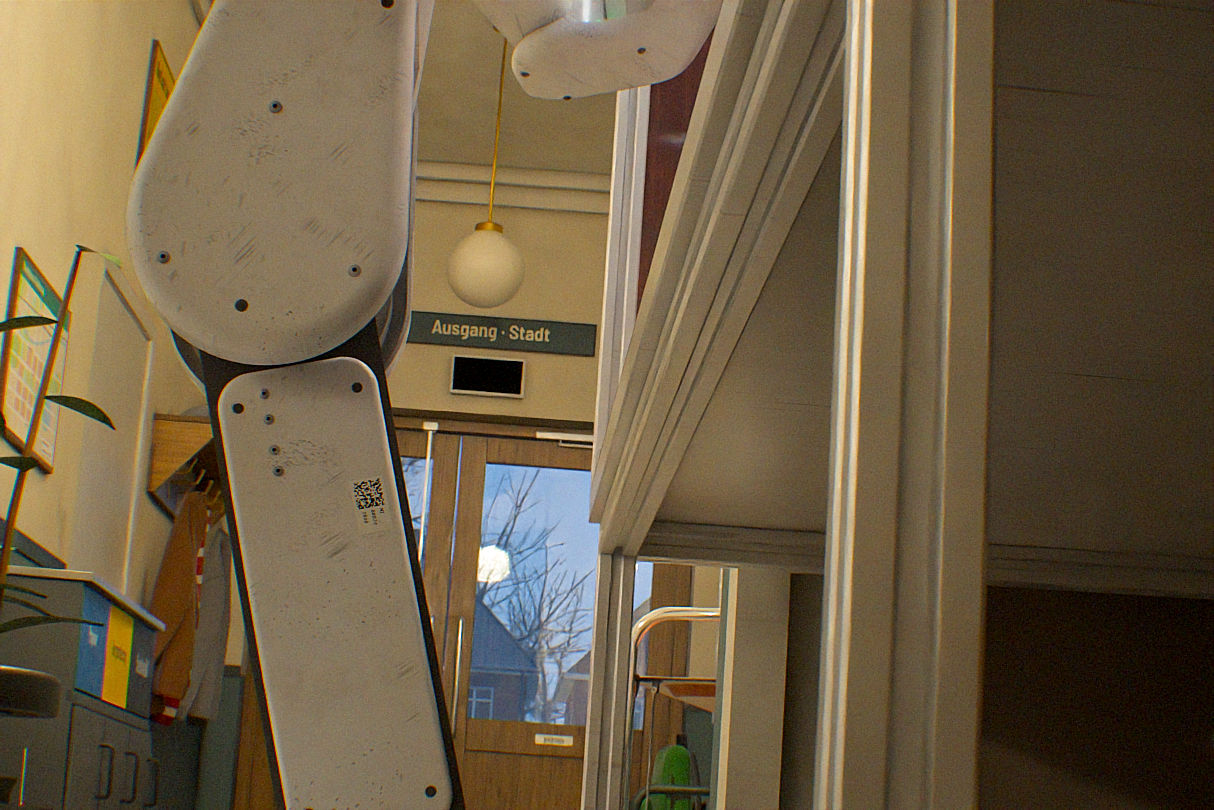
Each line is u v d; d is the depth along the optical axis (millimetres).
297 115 1161
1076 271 1058
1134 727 1968
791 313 1173
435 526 9234
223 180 1150
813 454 1551
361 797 1138
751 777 1937
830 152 910
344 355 1198
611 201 1958
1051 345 1203
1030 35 769
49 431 5503
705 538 1883
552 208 9322
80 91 5619
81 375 5942
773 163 851
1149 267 1042
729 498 1751
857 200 509
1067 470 1552
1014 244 1021
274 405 1180
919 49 522
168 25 6833
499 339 9198
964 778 476
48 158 5318
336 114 1163
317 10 1176
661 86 2016
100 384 6299
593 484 1857
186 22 7165
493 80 8266
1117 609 1992
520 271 7407
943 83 518
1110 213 964
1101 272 1056
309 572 1162
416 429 9312
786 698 1984
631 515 1707
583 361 9213
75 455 5938
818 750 503
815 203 980
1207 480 1557
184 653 7060
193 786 8646
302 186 1153
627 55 1755
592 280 9293
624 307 1937
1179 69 789
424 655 1159
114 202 6215
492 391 9112
